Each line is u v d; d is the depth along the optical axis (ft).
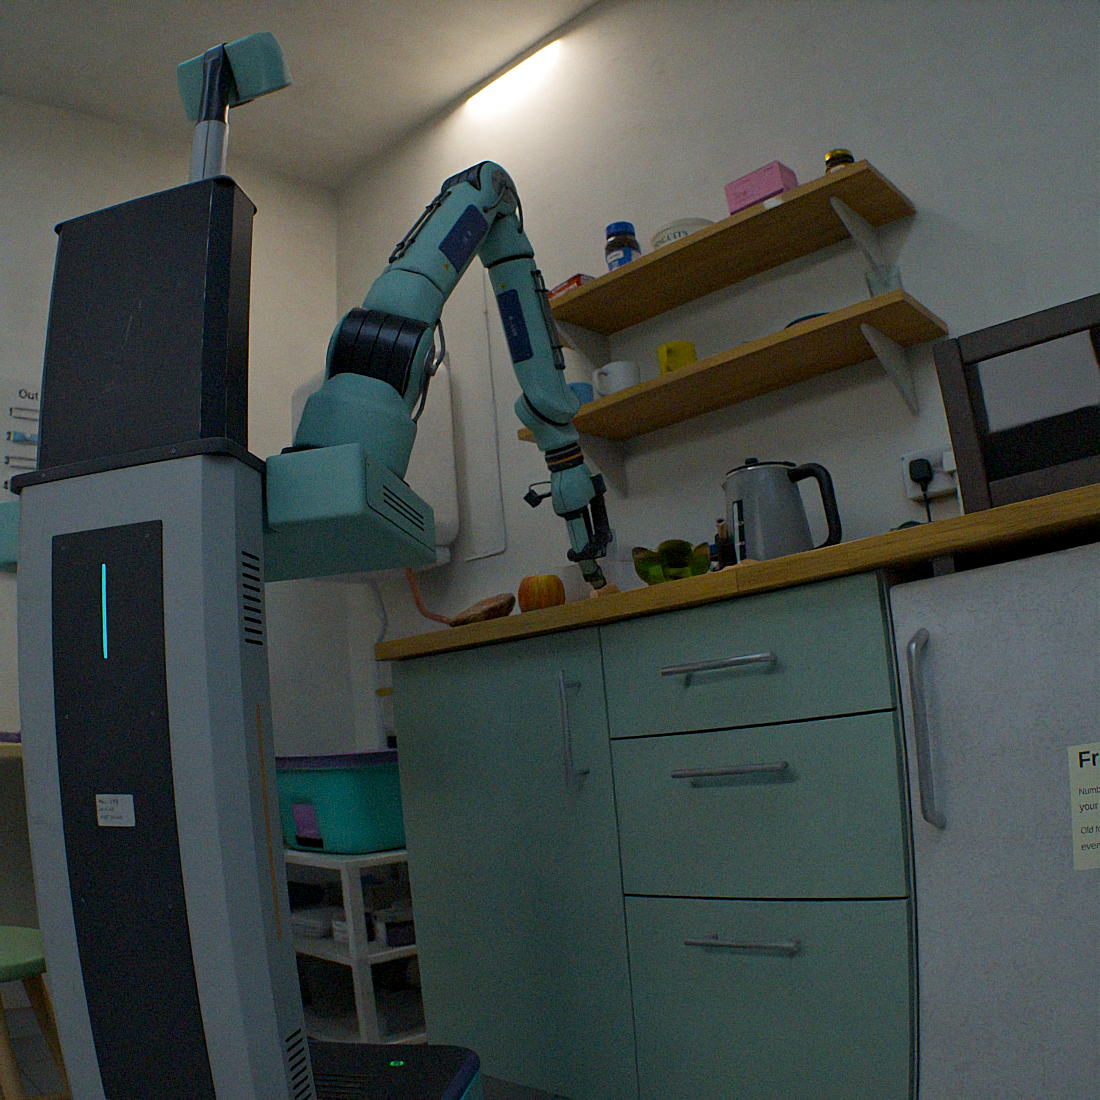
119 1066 2.641
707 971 3.897
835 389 5.774
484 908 4.922
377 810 6.429
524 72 8.103
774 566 3.755
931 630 3.355
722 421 6.379
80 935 2.741
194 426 3.051
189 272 3.170
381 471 3.437
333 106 8.667
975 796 3.157
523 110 8.065
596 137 7.394
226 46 4.027
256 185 9.419
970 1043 2.998
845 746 3.562
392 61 8.082
